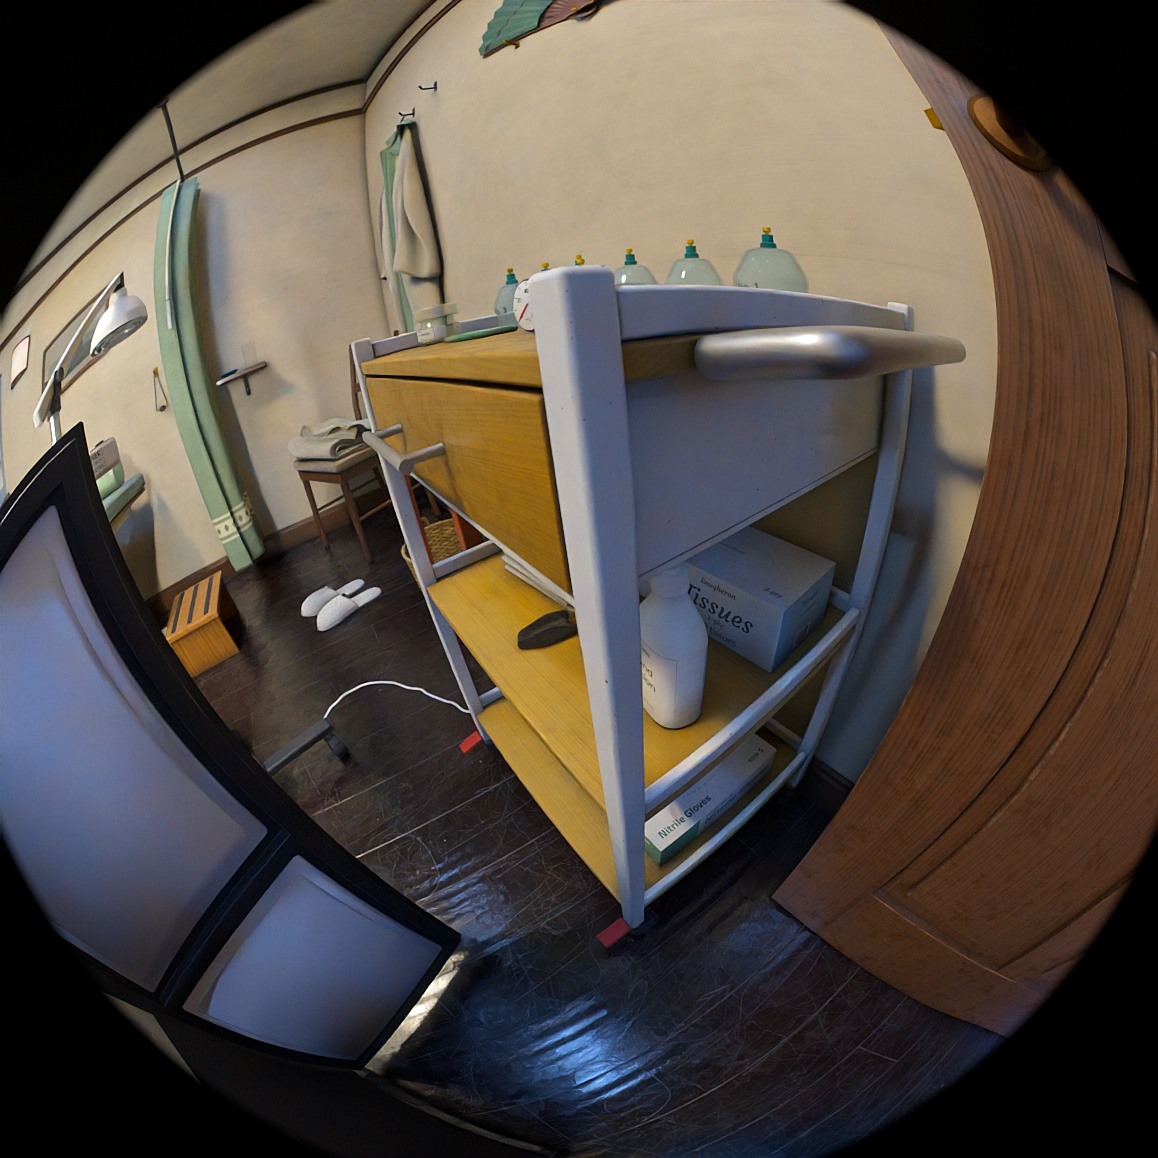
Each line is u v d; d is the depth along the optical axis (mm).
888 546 467
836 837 412
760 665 456
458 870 709
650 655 375
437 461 335
